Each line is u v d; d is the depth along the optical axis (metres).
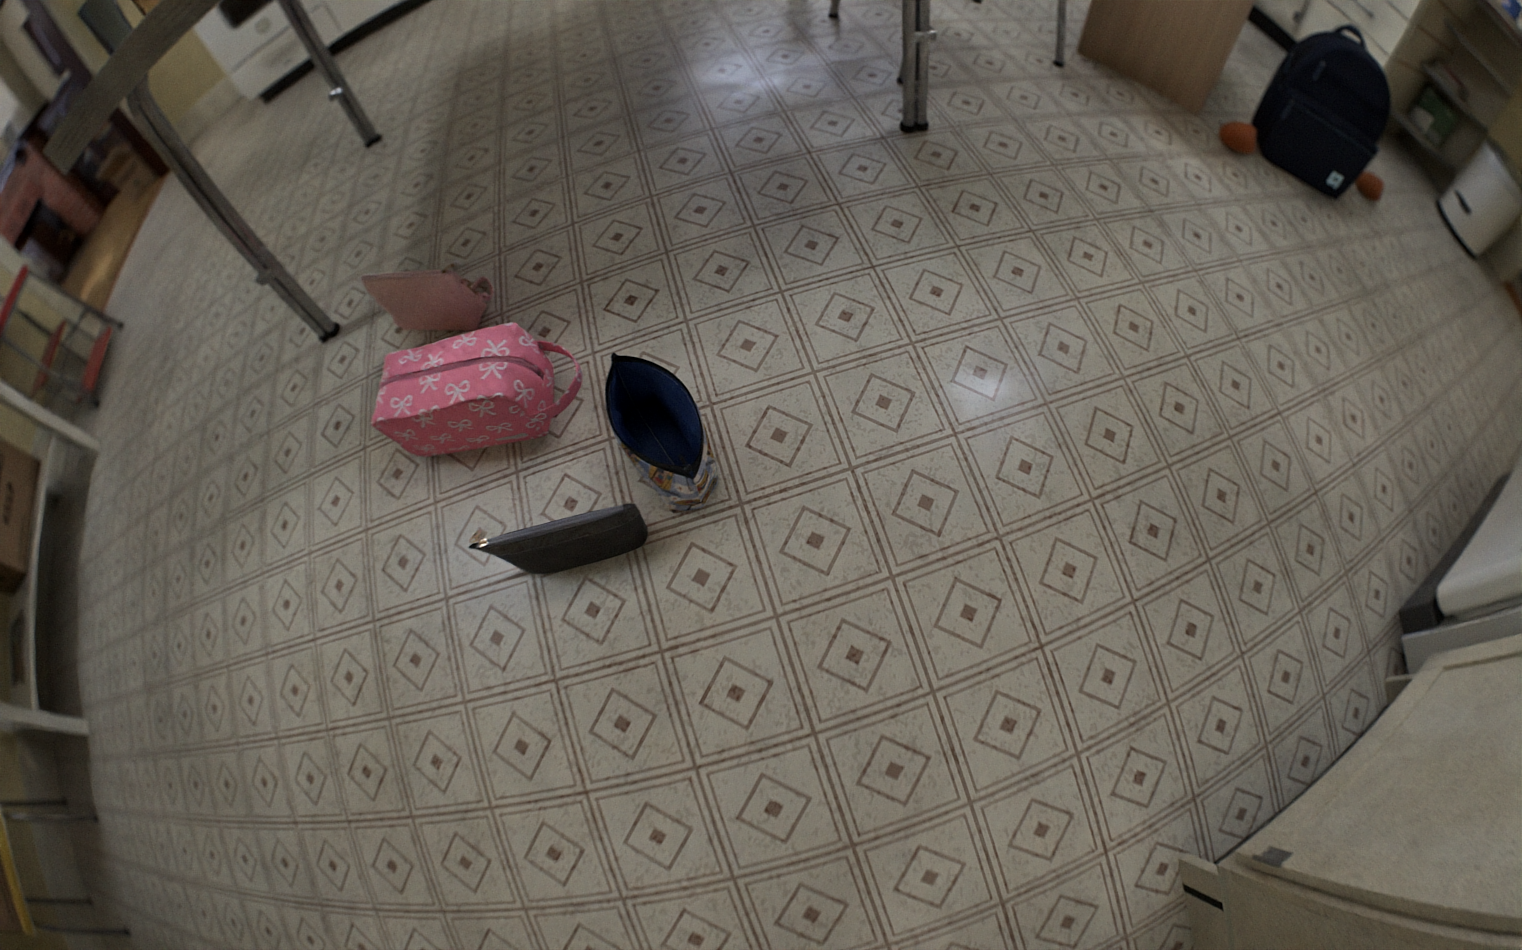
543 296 0.889
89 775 0.588
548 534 0.633
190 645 0.717
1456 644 0.418
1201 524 0.688
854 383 0.793
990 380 0.782
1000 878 0.562
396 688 0.685
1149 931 0.502
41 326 0.785
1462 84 0.587
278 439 0.851
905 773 0.620
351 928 0.546
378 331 0.906
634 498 0.758
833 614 0.692
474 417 0.687
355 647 0.708
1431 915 0.125
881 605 0.691
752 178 0.945
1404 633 0.547
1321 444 0.708
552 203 0.968
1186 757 0.584
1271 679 0.600
